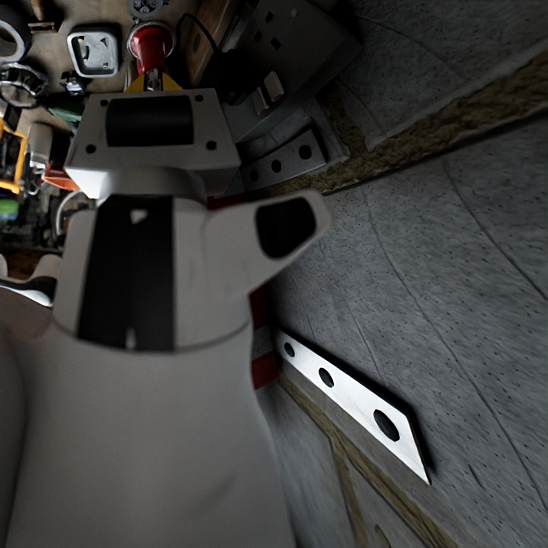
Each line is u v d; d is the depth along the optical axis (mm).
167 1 290
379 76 70
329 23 81
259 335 83
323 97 115
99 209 58
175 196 75
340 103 99
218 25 254
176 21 342
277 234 51
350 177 82
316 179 110
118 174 86
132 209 58
